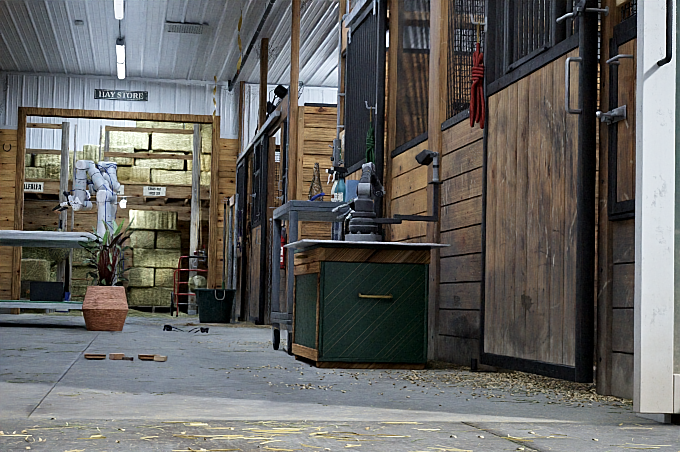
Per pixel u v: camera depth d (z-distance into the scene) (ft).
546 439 9.365
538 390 14.682
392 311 18.812
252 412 11.054
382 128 26.730
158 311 84.497
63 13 50.687
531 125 16.349
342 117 33.305
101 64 61.623
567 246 14.847
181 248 84.957
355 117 29.663
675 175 10.885
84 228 84.017
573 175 14.722
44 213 83.661
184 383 14.631
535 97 16.222
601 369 14.233
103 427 9.495
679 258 10.852
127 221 84.488
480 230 19.615
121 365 18.181
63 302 38.211
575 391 14.648
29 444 8.306
